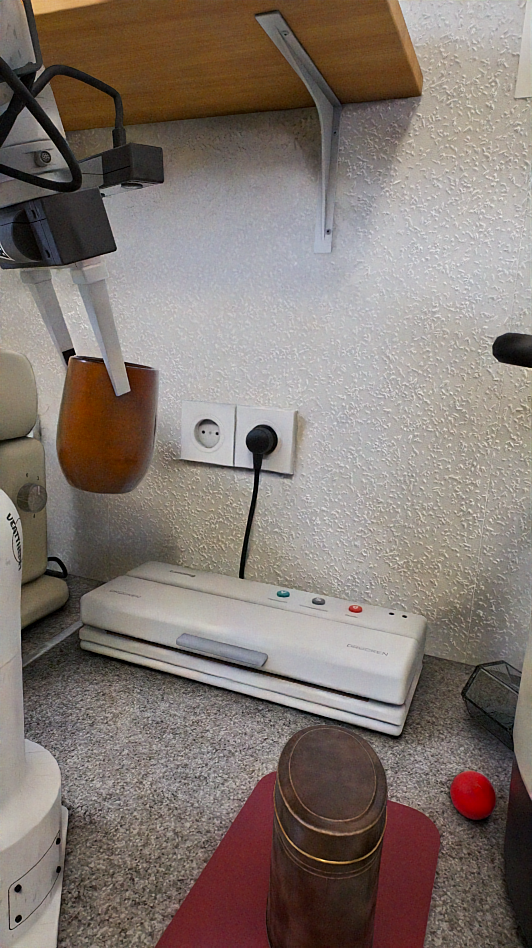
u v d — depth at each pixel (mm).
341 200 705
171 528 873
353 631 645
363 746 393
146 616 667
